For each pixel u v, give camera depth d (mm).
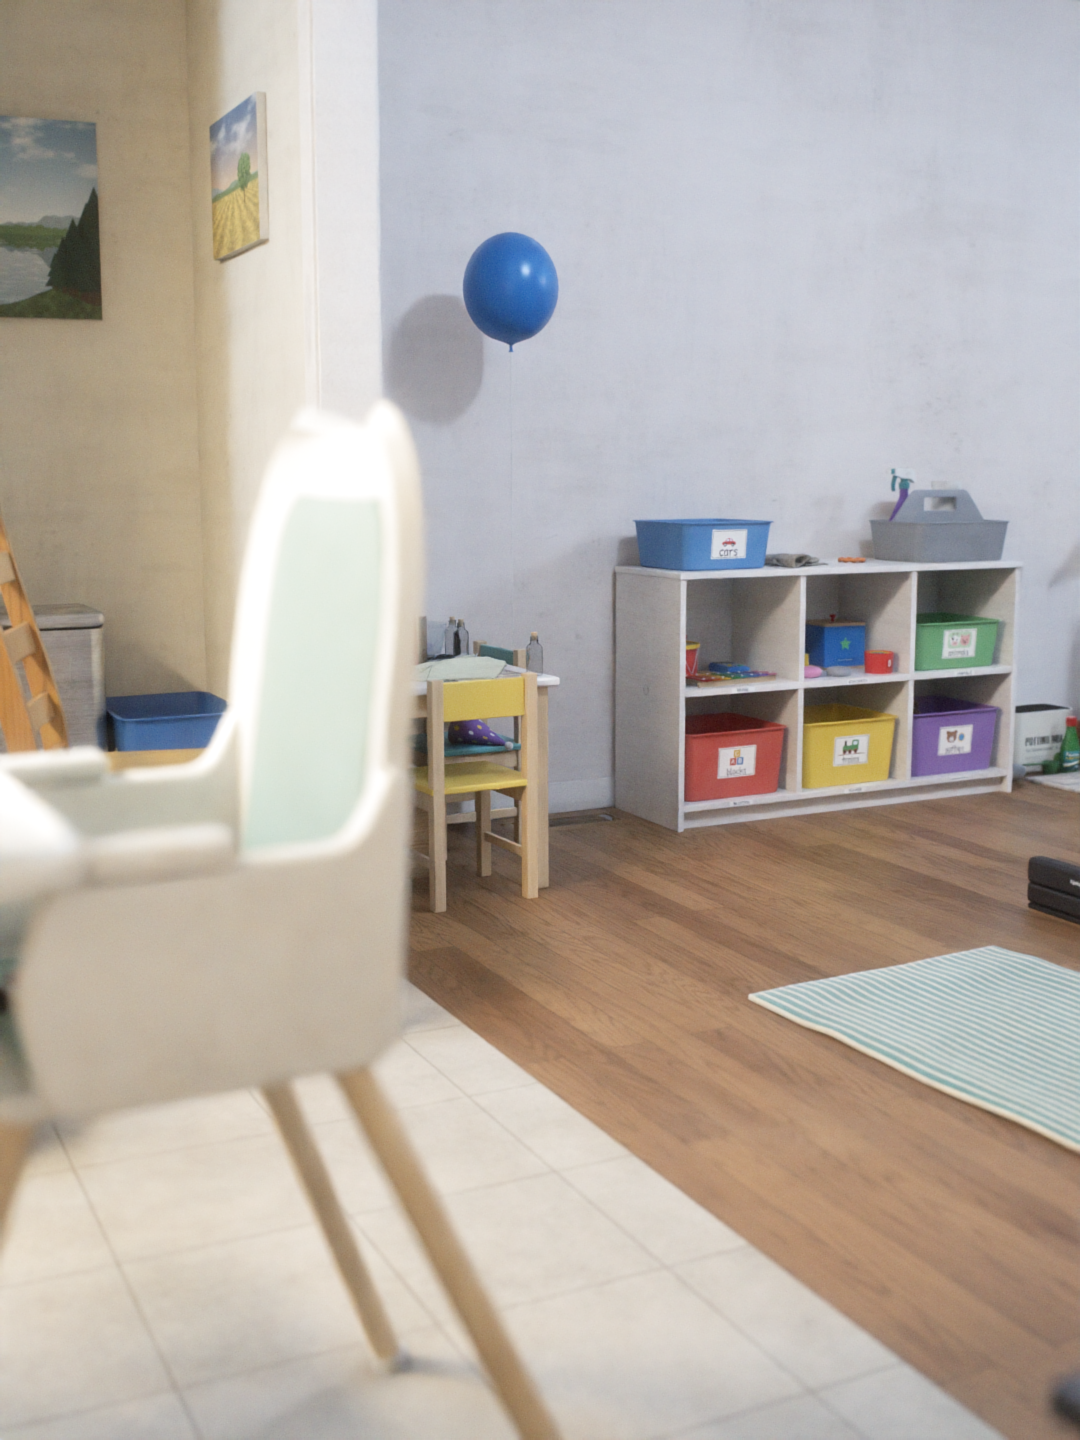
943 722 4694
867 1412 1649
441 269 4187
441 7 4086
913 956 3205
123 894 1058
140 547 3944
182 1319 1838
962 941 3303
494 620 4396
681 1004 2927
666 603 4279
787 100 4574
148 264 3856
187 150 3858
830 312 4739
